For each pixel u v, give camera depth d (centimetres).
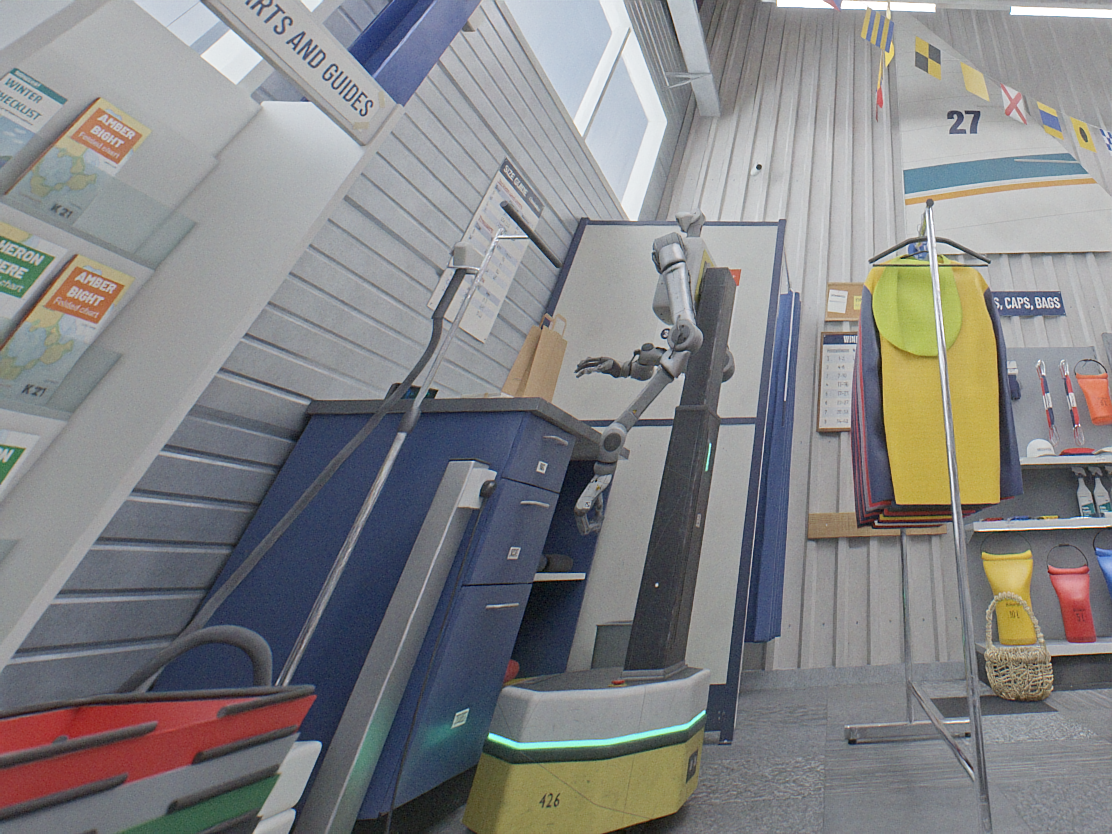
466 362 243.1
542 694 139.4
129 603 128.6
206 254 122.1
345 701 132.2
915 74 617.6
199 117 134.7
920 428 160.1
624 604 230.7
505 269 268.4
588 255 329.8
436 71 220.4
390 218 200.0
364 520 136.2
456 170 234.0
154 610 133.4
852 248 481.3
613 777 131.5
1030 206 510.5
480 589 152.1
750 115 572.7
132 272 115.0
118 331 110.8
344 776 116.9
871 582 334.0
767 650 311.8
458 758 145.0
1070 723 215.8
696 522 180.5
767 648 312.3
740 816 143.7
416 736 129.9
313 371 172.2
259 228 126.8
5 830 47.2
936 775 167.0
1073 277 474.2
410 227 209.4
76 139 110.0
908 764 177.3
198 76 134.2
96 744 52.6
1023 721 221.0
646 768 136.1
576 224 340.5
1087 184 535.7
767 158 534.6
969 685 117.8
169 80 128.5
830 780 166.1
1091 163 561.2
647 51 453.7
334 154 141.0
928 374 171.2
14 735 67.2
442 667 138.0
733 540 246.9
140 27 122.9
